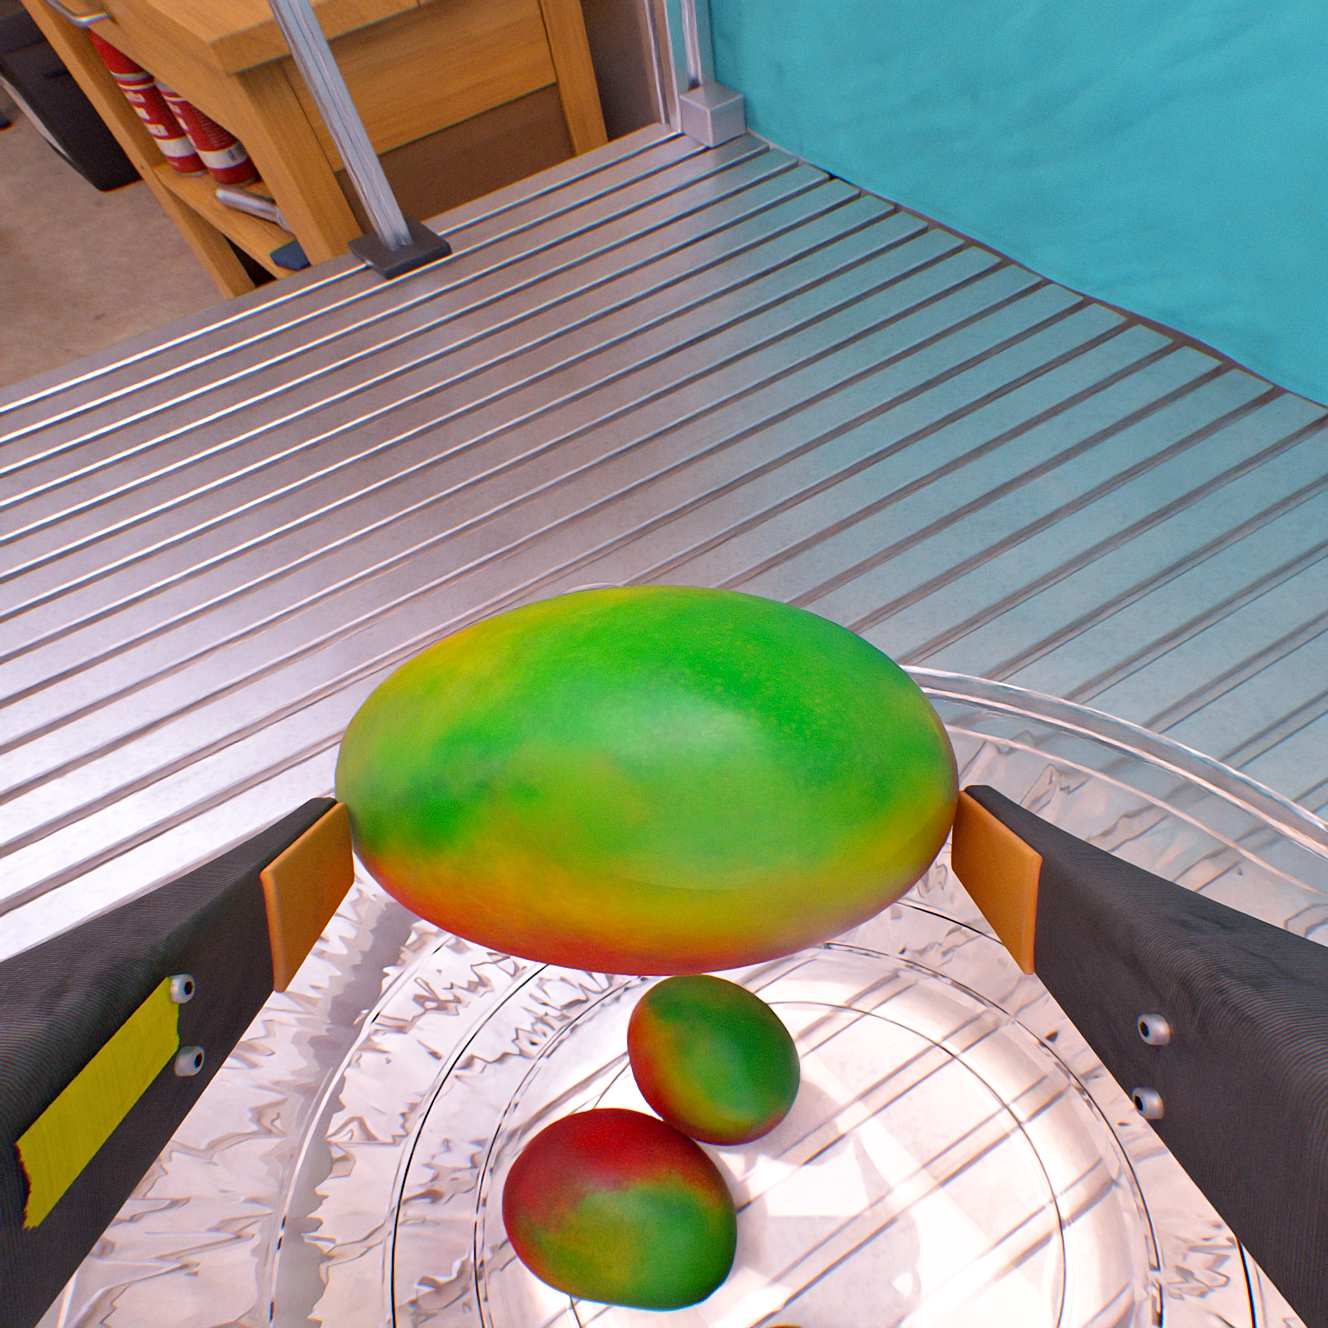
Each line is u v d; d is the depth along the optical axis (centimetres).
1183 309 71.1
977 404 71.5
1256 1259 7.4
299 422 76.7
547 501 69.4
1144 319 93.8
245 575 68.2
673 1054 39.8
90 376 82.4
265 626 66.2
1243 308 67.5
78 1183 7.4
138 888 55.6
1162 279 70.7
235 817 57.5
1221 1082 7.6
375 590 66.3
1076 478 65.7
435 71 113.8
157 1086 8.5
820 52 80.7
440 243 86.2
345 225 120.0
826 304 78.4
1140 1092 8.6
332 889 12.6
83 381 82.4
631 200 89.1
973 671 58.1
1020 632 59.3
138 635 66.2
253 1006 10.4
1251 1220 7.3
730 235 84.7
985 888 12.3
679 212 87.3
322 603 67.4
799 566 63.9
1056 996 10.6
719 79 92.4
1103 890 9.7
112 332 223.3
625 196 89.5
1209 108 61.1
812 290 79.5
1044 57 66.9
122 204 252.4
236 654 64.4
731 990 42.7
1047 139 70.2
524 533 67.9
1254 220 63.5
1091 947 9.7
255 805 57.8
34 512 73.7
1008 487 67.0
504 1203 40.7
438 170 122.1
